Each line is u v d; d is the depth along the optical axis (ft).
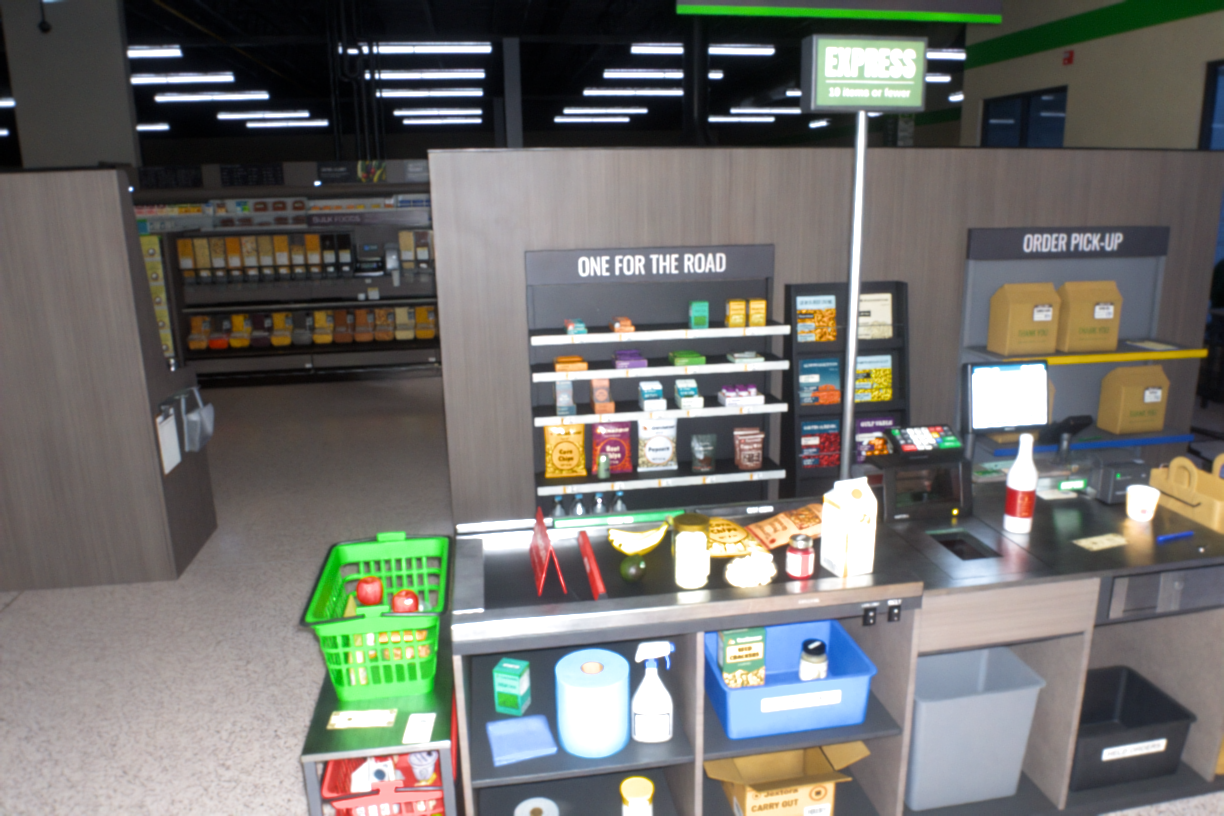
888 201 13.951
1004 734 7.595
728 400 13.283
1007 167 14.141
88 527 13.128
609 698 6.767
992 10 14.569
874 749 7.723
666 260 13.322
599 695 6.731
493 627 6.279
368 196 37.220
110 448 12.899
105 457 12.919
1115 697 8.813
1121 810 8.089
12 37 35.466
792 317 13.621
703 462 13.648
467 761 6.516
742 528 7.612
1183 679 8.182
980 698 7.424
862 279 14.202
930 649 6.958
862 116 7.725
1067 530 7.906
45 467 12.805
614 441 13.502
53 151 36.824
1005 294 13.627
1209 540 7.582
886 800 7.512
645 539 7.598
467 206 12.908
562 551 7.703
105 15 35.881
